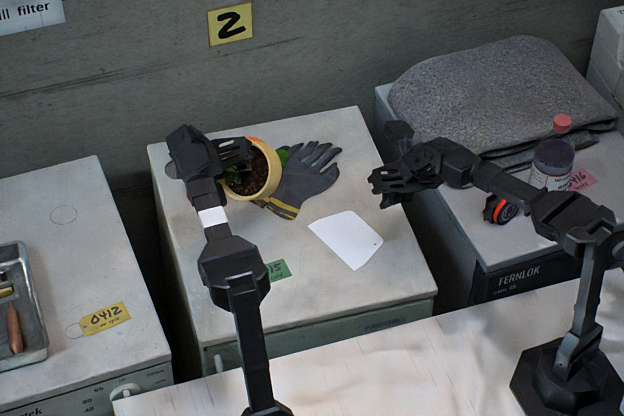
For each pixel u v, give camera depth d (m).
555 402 2.264
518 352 2.378
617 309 2.451
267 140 2.703
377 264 2.475
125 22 2.520
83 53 2.541
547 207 2.052
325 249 2.499
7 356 2.249
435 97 2.658
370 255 2.487
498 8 2.871
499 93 2.680
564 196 2.069
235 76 2.736
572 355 2.178
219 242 2.023
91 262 2.462
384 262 2.478
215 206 2.075
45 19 2.440
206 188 2.092
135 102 2.689
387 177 2.282
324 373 2.340
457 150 2.189
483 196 2.597
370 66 2.862
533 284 2.594
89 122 2.684
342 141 2.704
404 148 2.302
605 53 2.936
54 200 2.571
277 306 2.401
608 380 2.327
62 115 2.643
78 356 2.311
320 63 2.799
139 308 2.387
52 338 2.337
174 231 2.525
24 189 2.590
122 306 2.388
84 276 2.438
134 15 2.515
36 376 2.280
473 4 2.833
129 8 2.498
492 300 2.577
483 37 2.925
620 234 2.584
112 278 2.436
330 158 2.662
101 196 2.580
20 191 2.586
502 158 2.613
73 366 2.296
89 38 2.518
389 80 2.919
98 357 2.310
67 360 2.305
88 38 2.517
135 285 2.425
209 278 1.959
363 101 2.941
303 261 2.477
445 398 2.307
